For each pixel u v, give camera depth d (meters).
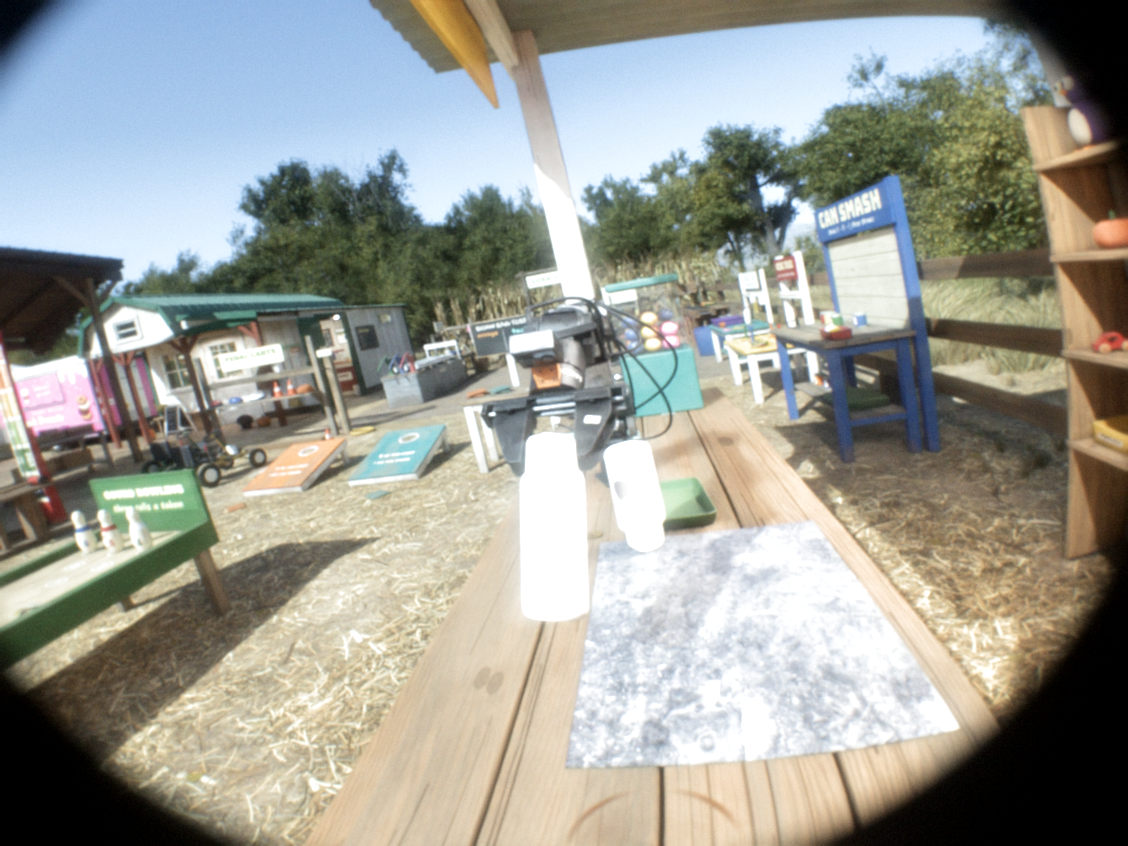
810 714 0.390
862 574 0.576
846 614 0.509
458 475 4.219
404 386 8.832
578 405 0.520
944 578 1.719
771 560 0.649
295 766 1.376
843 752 0.344
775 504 0.814
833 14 1.651
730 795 0.331
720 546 0.713
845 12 1.634
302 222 36.741
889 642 0.451
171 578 2.953
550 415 0.545
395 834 0.338
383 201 29.312
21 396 11.307
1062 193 1.414
